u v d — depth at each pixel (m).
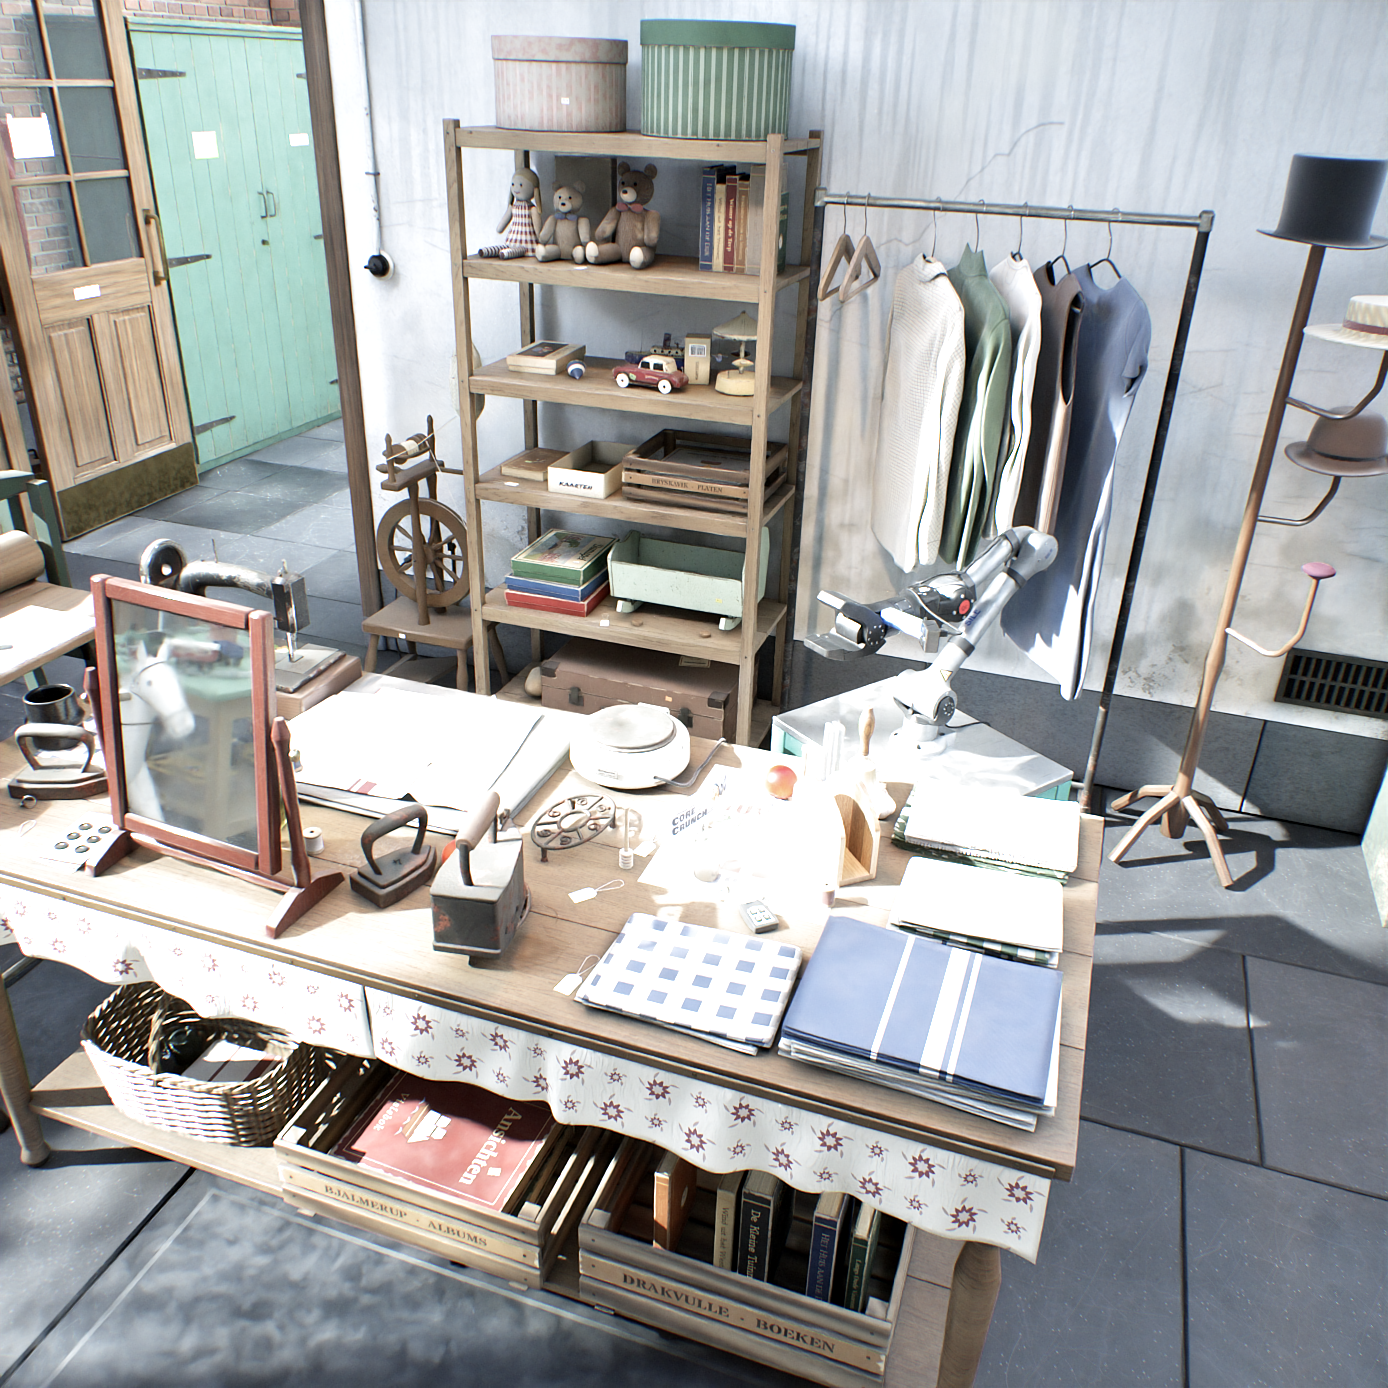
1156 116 2.763
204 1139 2.072
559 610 3.405
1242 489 3.041
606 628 3.332
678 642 3.273
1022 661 3.428
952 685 3.532
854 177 3.031
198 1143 2.072
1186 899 3.033
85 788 1.908
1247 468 3.016
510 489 3.248
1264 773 3.334
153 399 5.324
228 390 5.918
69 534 4.982
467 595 3.969
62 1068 2.215
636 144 2.751
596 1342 1.930
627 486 3.178
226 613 1.528
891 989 1.488
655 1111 1.500
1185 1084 2.471
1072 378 2.694
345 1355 1.898
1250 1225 2.169
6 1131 2.271
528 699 3.668
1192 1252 2.114
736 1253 1.843
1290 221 2.496
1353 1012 2.680
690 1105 1.477
